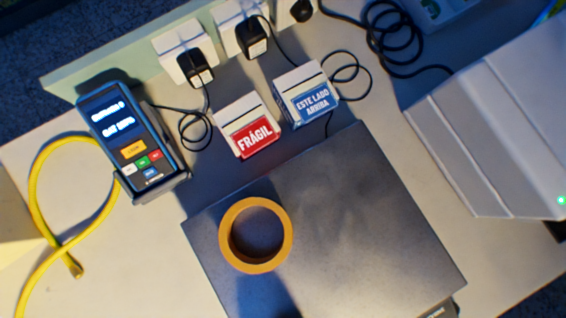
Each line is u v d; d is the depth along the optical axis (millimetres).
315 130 526
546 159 351
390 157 519
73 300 482
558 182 347
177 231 499
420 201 507
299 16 493
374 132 526
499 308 480
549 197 345
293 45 552
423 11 526
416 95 536
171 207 505
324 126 527
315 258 437
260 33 452
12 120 1459
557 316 1320
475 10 563
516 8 563
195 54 447
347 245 440
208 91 538
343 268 435
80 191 510
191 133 525
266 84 540
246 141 450
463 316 479
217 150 521
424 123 480
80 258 492
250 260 416
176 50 447
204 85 471
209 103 515
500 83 367
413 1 534
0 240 416
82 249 495
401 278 432
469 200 478
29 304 481
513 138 355
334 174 456
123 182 463
